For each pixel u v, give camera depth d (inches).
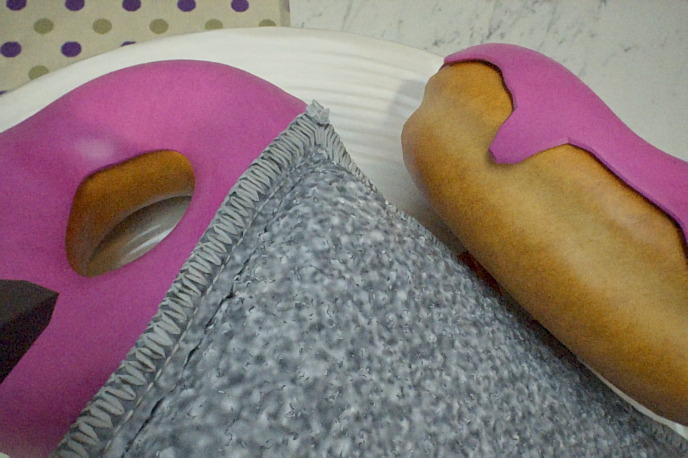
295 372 2.43
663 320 2.86
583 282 2.88
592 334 2.99
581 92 3.14
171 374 2.52
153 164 4.98
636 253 2.76
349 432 2.45
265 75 6.63
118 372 2.39
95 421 2.23
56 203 4.26
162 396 2.45
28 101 5.87
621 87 9.51
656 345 2.87
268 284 2.71
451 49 9.30
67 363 3.20
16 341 2.01
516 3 9.83
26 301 2.05
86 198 4.72
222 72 4.81
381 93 6.84
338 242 2.95
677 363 2.91
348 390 2.53
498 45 3.85
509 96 3.34
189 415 2.22
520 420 3.16
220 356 2.45
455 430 2.81
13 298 2.02
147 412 2.39
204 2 8.91
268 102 4.51
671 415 3.37
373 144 6.79
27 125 4.77
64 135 4.68
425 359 2.92
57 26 8.41
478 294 3.47
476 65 3.85
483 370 3.14
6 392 3.19
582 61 9.59
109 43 8.43
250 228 3.14
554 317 3.13
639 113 9.37
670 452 4.09
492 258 3.30
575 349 3.26
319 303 2.69
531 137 3.04
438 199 3.69
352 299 2.79
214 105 4.52
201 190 4.02
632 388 3.21
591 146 2.86
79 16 8.52
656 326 2.86
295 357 2.48
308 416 2.37
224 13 8.89
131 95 4.72
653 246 2.72
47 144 4.56
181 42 6.36
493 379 3.15
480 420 2.96
